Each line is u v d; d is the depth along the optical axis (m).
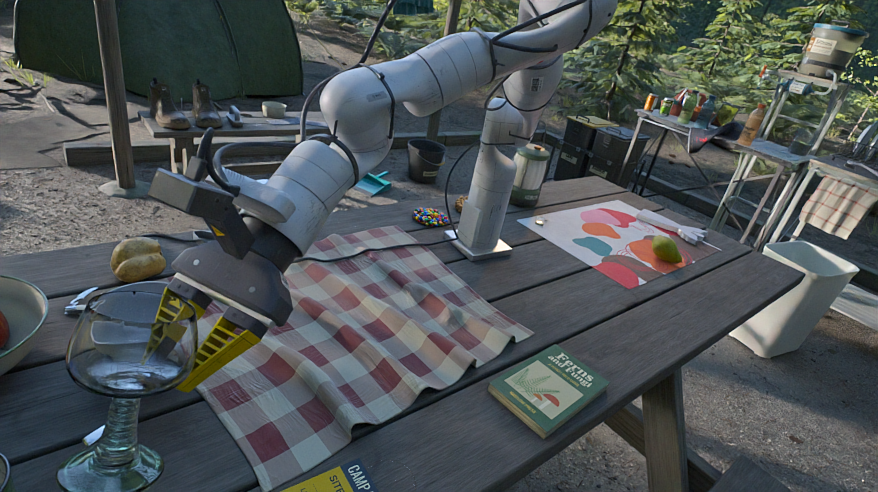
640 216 1.554
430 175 3.554
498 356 0.837
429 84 0.551
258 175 3.146
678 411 1.151
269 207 0.427
